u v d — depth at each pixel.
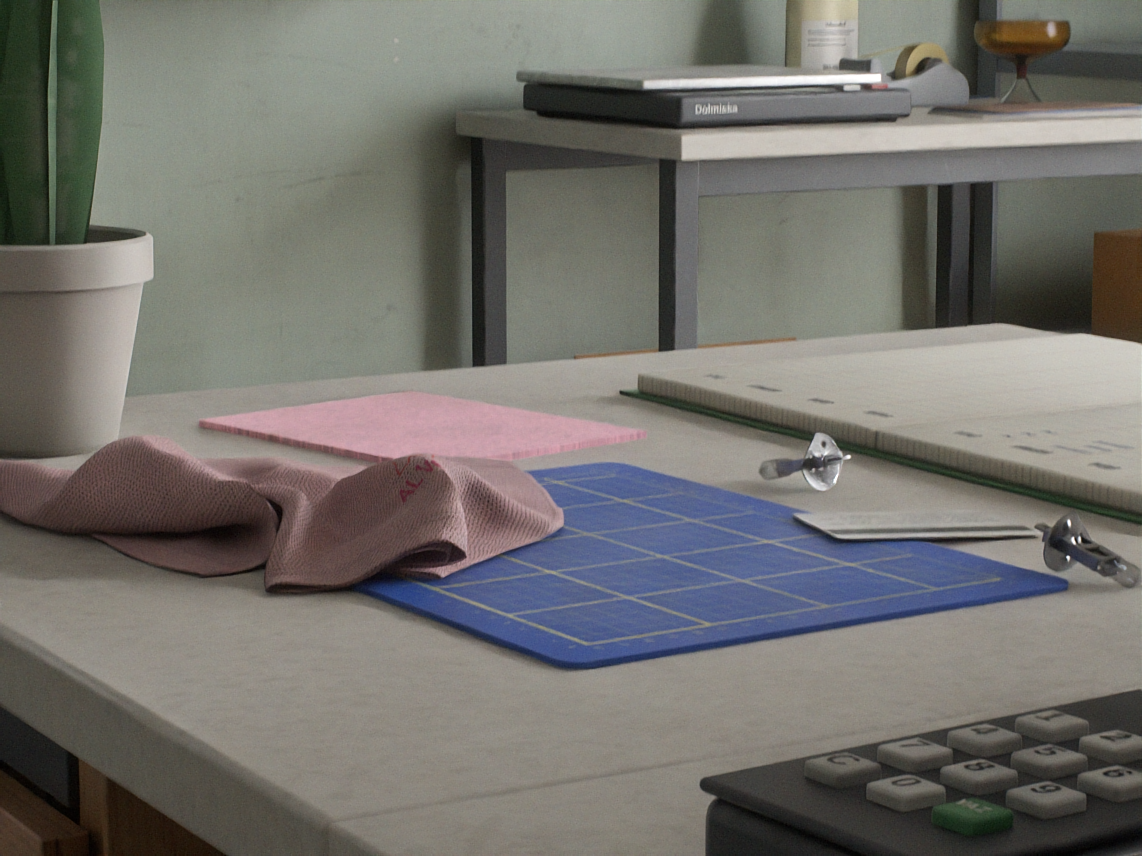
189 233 3.057
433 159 3.193
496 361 3.200
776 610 1.000
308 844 0.779
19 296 1.287
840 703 0.887
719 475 1.270
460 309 3.236
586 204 3.301
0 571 1.075
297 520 1.076
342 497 1.137
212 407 1.458
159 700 0.891
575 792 0.794
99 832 0.981
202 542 1.107
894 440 1.306
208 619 0.998
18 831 0.986
